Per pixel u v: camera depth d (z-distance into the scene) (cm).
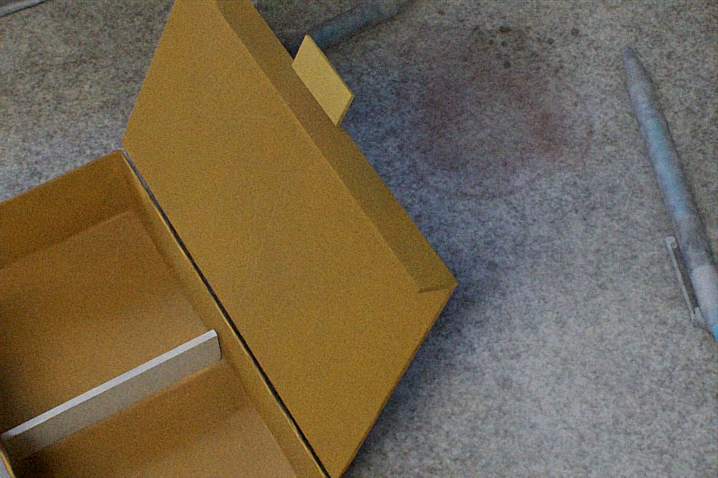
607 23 65.3
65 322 57.5
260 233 51.4
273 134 50.3
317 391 49.9
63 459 54.4
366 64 64.4
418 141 62.0
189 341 54.8
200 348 55.0
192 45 53.3
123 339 57.1
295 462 53.0
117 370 56.3
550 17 65.6
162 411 55.3
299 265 49.9
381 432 54.8
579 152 61.5
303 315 50.0
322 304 49.2
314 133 46.9
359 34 65.3
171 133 54.9
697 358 56.2
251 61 48.6
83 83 64.2
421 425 54.9
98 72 64.5
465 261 58.8
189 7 53.2
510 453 54.2
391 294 46.5
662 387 55.5
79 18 66.2
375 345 47.4
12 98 63.9
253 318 52.2
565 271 58.4
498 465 54.0
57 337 57.2
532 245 59.1
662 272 58.3
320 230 48.9
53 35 65.7
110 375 56.2
